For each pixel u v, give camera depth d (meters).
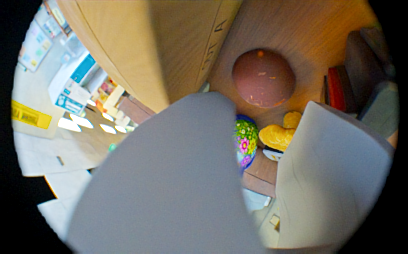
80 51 1.179
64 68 1.024
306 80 0.097
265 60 0.098
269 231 1.426
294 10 0.053
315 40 0.060
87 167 1.755
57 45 0.733
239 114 0.250
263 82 0.106
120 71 0.068
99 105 3.102
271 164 0.357
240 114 0.249
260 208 0.341
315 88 0.095
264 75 0.102
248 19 0.083
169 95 0.065
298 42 0.073
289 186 0.050
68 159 1.321
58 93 0.902
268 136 0.140
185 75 0.069
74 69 1.076
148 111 0.337
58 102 0.937
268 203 2.040
